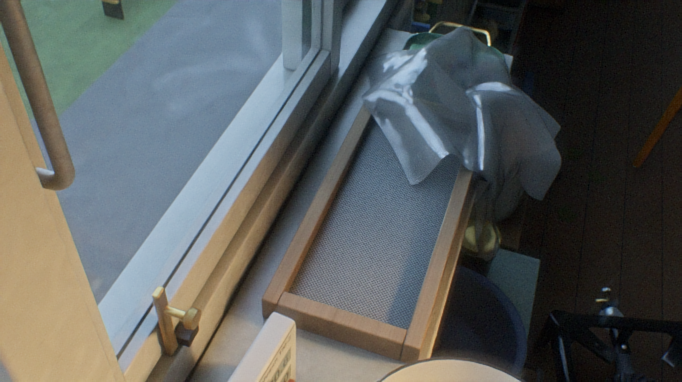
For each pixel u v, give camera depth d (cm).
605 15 305.5
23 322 32.5
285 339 57.7
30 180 30.2
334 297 71.4
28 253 31.5
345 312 68.0
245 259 73.6
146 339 57.5
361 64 103.4
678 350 178.4
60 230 40.8
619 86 267.0
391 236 77.8
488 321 123.3
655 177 230.3
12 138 28.3
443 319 127.7
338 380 66.4
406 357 67.2
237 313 71.3
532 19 299.8
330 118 93.6
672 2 317.1
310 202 83.2
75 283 36.1
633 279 198.4
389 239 77.5
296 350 68.5
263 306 69.5
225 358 67.5
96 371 41.0
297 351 68.4
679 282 198.4
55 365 36.4
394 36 110.6
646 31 297.5
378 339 66.6
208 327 67.8
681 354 160.6
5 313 31.0
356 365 67.6
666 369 177.5
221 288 68.5
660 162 235.9
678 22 304.4
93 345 39.8
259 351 56.4
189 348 64.2
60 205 40.2
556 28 295.5
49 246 32.9
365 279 73.3
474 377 59.6
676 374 176.6
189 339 61.8
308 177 86.3
